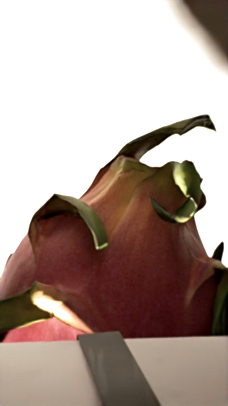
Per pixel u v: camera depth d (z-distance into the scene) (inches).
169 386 5.84
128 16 12.05
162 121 12.75
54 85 12.50
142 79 12.46
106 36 12.18
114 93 12.56
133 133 12.84
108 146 12.93
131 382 5.69
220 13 12.04
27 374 6.12
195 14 12.05
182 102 12.62
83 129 12.80
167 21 12.09
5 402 5.70
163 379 5.96
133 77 12.45
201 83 12.50
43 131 12.81
